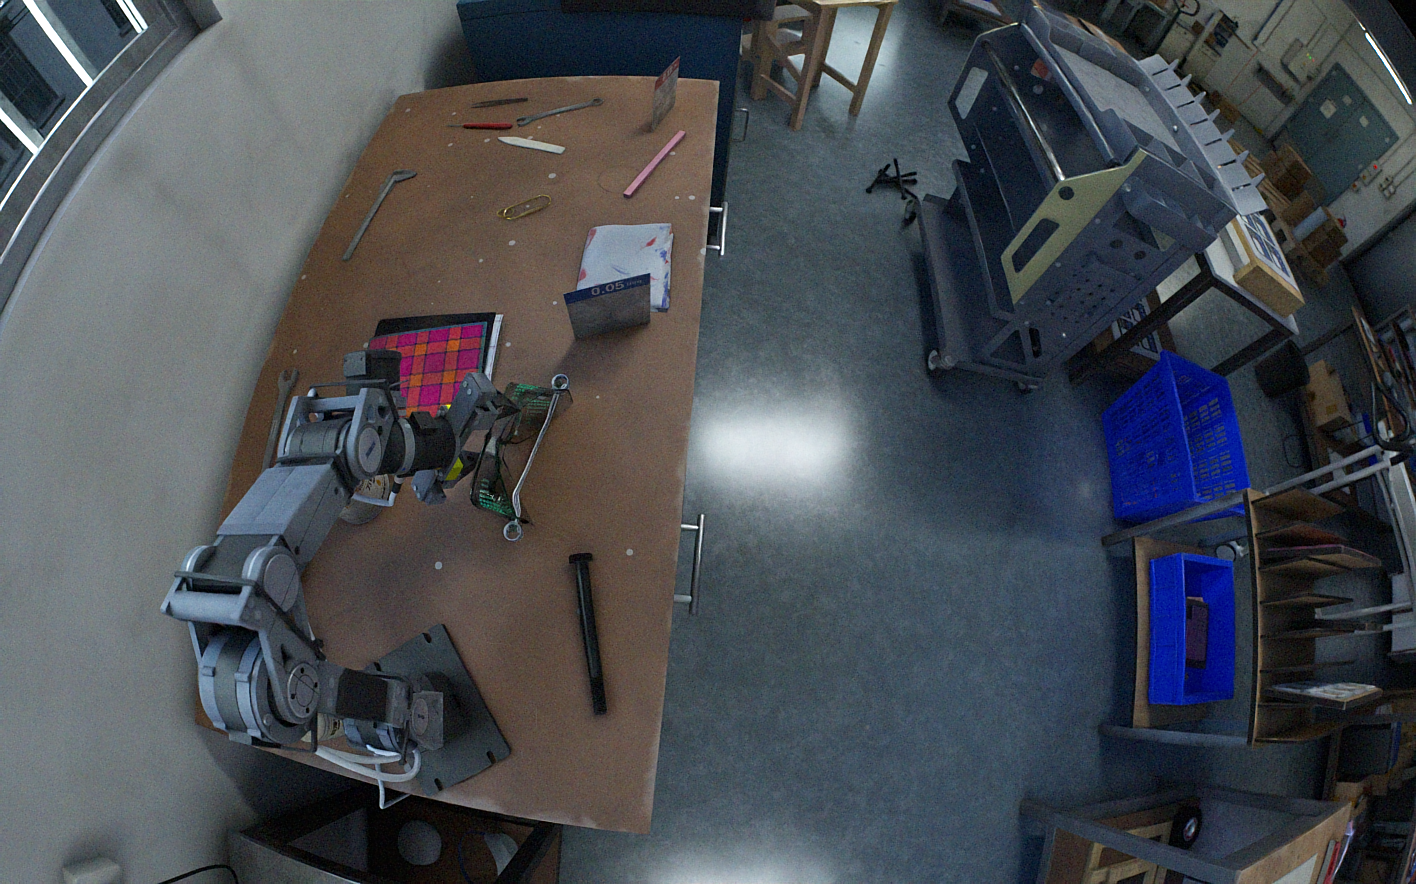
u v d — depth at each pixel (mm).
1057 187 748
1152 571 1257
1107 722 1352
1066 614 1425
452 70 1051
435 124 821
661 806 1334
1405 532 534
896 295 1637
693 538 1473
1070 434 1545
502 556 653
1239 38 1500
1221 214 591
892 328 1609
